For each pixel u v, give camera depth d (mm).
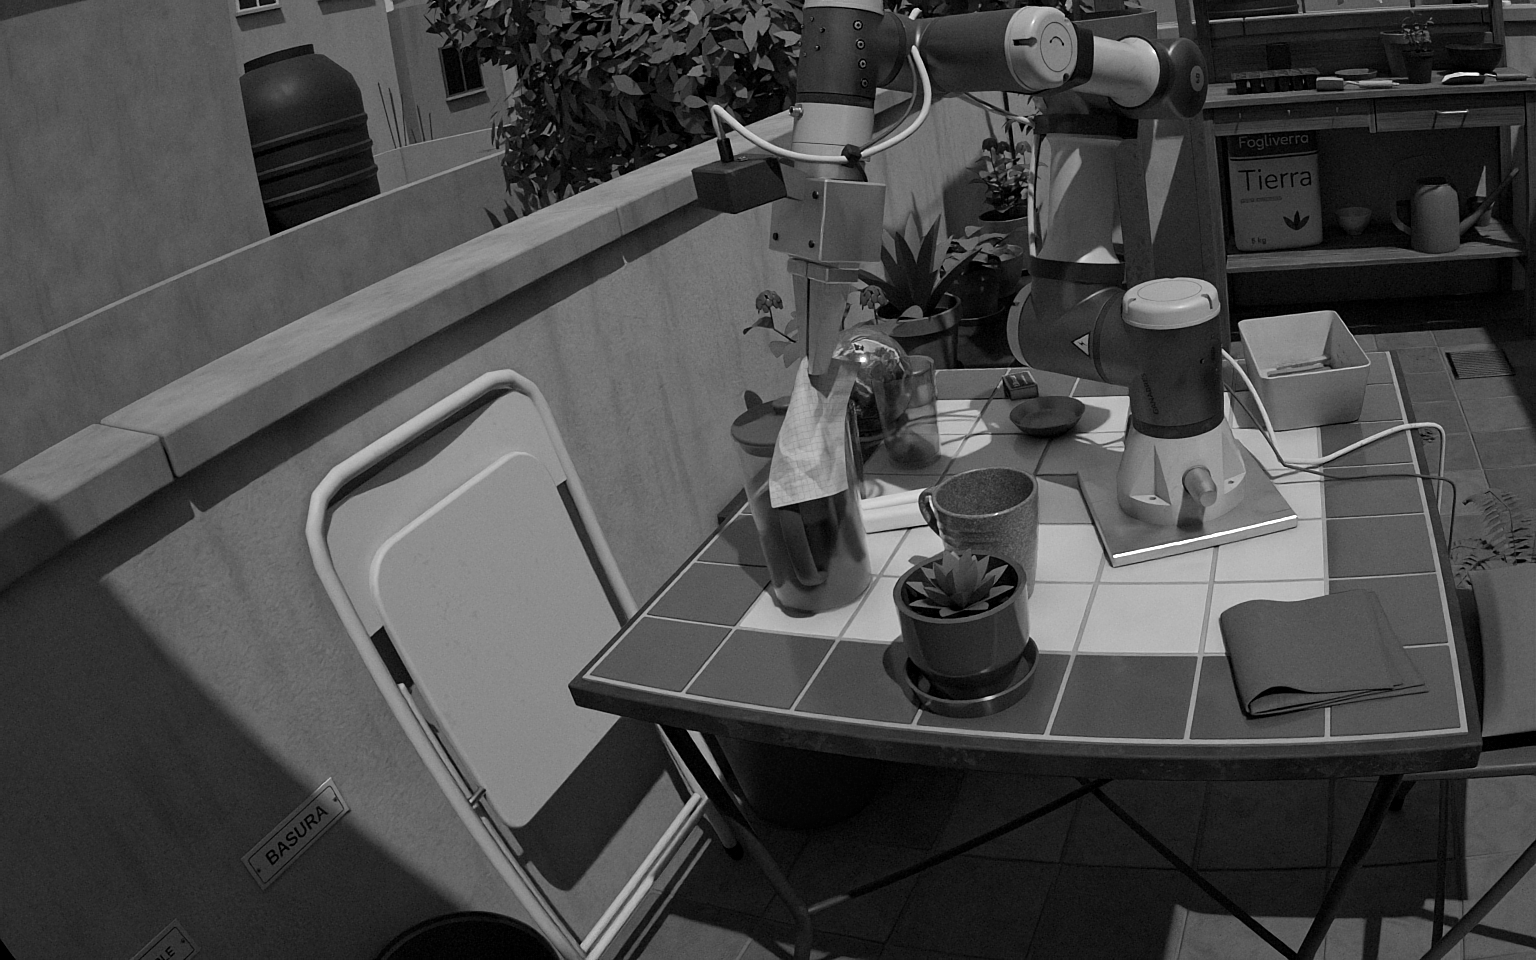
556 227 1398
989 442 1194
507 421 1230
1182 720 676
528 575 1180
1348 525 874
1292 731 634
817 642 852
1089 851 1371
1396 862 1178
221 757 753
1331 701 649
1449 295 3307
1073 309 977
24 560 570
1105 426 1182
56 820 534
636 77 4097
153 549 732
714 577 982
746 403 1862
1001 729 706
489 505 1151
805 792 1476
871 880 1379
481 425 1193
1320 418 1070
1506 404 2456
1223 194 3450
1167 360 895
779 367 1991
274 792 807
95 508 659
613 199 1552
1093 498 997
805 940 985
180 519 770
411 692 992
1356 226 3210
